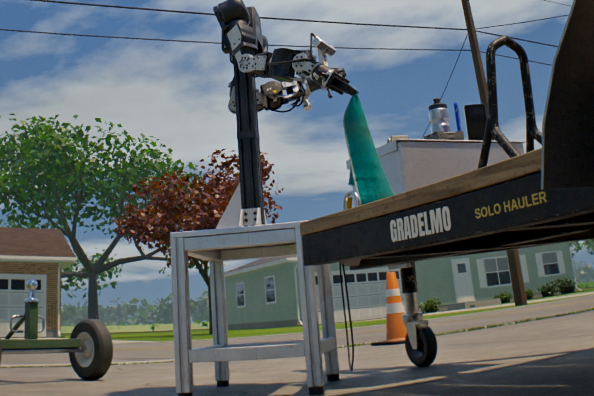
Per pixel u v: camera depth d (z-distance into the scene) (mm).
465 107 2385
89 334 2674
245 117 2290
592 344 2164
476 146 2154
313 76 1972
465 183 1188
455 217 1203
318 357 1762
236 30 2231
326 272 2234
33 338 2553
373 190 1744
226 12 2271
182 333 1853
